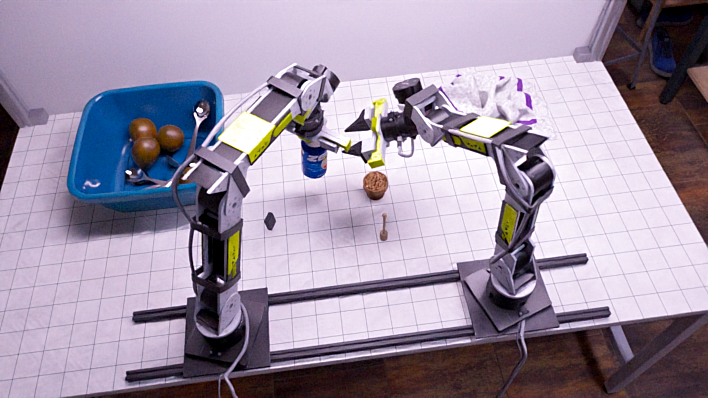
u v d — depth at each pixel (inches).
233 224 38.92
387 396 74.18
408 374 75.77
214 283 42.98
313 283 51.52
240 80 64.70
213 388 75.62
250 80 64.89
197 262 53.24
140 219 56.36
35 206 57.78
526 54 67.00
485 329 47.29
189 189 51.15
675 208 54.84
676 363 75.34
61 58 59.08
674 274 50.74
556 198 56.03
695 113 101.28
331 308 50.01
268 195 57.53
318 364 47.64
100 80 62.13
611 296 49.72
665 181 56.76
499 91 63.89
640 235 53.22
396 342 47.15
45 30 56.08
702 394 72.89
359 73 66.13
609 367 75.35
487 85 64.91
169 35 58.42
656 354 60.06
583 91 64.54
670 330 56.74
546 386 74.19
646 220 54.16
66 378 47.19
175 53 60.40
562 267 51.55
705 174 93.32
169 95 59.70
